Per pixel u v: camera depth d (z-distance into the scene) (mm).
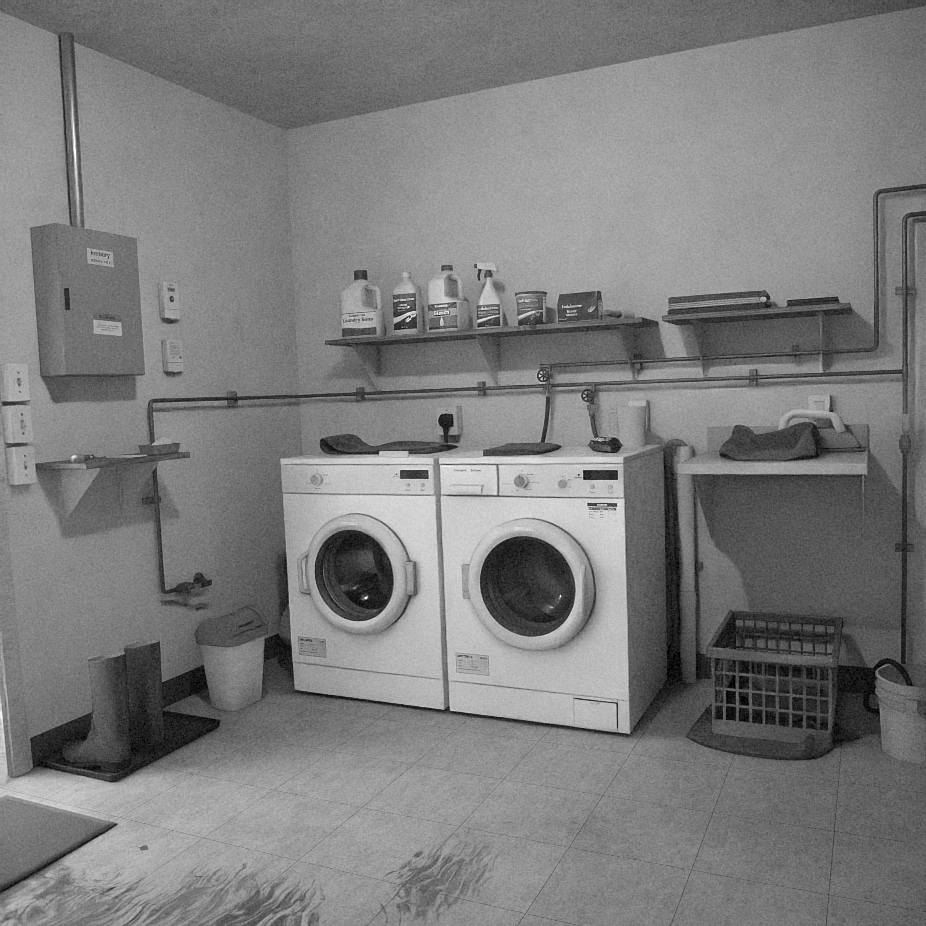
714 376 3288
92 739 2743
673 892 1958
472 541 3020
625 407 3266
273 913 1936
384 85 3474
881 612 3114
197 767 2745
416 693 3176
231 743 2933
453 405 3762
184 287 3409
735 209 3200
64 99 2861
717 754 2694
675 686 3330
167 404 3328
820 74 3035
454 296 3552
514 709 3013
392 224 3807
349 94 3560
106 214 3054
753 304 2973
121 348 2963
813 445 2781
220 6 2712
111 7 2679
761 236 3170
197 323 3476
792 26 3025
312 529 3302
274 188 3923
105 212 3050
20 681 2726
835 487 3142
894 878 1968
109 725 2699
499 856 2146
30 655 2775
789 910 1868
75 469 2848
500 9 2820
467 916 1900
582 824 2291
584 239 3451
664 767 2618
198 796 2539
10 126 2702
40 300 2779
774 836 2183
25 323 2759
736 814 2307
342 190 3898
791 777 2510
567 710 2930
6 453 2691
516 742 2855
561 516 2874
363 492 3185
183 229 3402
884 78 2952
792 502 3210
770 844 2146
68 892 2043
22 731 2730
